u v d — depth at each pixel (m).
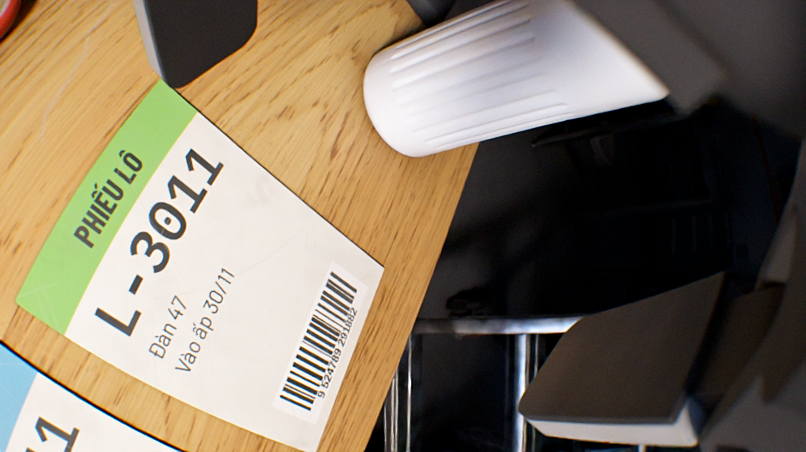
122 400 0.133
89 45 0.135
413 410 0.897
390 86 0.230
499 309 1.753
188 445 0.149
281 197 0.200
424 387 1.369
